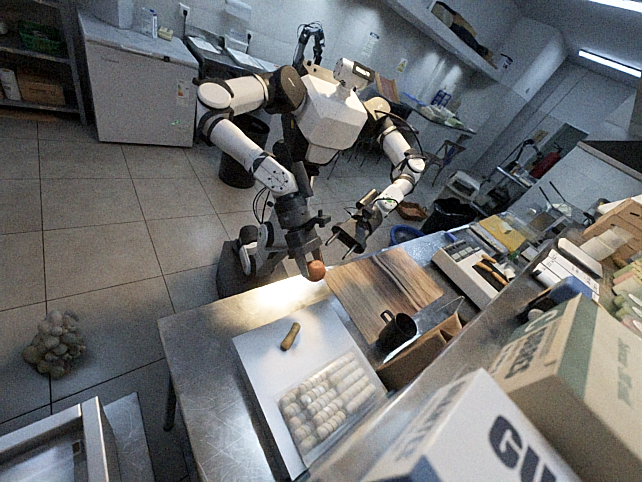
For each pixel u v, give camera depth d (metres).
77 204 1.770
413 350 0.647
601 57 4.882
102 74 1.961
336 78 0.853
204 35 2.668
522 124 7.097
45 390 1.093
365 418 0.600
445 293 1.175
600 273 0.729
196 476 0.985
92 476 0.371
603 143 1.757
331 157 1.074
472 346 0.326
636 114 2.111
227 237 2.088
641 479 0.168
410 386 0.252
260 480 0.499
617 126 3.008
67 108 2.224
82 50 2.179
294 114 0.930
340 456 0.189
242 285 1.633
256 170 0.626
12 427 0.990
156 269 1.663
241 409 0.567
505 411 0.195
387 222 3.324
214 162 2.758
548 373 0.201
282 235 1.350
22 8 1.970
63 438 0.431
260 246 1.374
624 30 3.617
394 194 0.885
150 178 2.218
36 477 0.383
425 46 4.444
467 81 5.868
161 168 2.363
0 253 1.384
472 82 5.868
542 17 4.633
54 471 0.404
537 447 0.184
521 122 7.107
